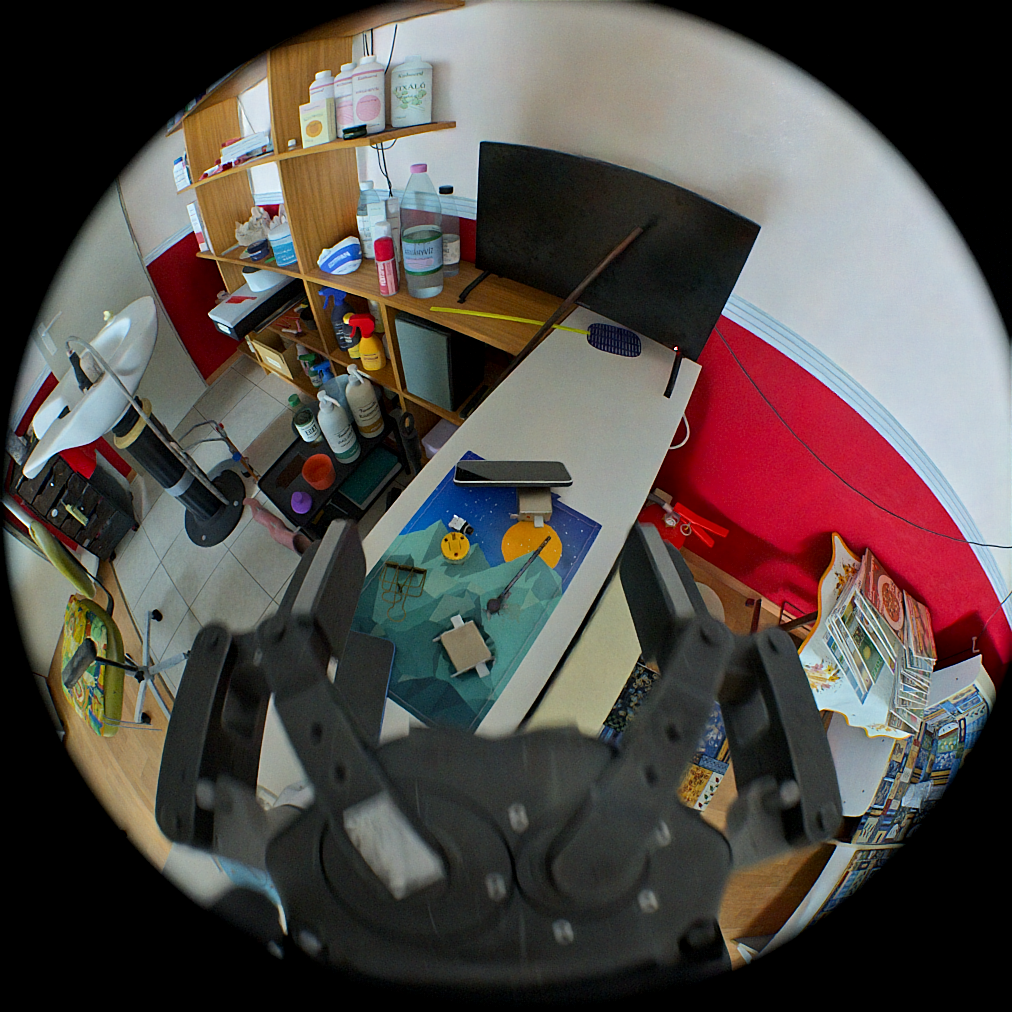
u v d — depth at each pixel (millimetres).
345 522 105
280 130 417
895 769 549
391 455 1323
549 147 526
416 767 53
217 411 1555
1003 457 272
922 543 619
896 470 583
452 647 424
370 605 465
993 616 420
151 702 859
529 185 534
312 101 361
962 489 430
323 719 52
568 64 329
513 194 565
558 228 590
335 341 1116
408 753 55
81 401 418
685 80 272
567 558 519
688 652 73
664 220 476
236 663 66
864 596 679
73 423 402
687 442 987
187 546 1216
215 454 1436
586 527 542
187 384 1459
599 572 514
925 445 479
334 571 91
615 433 627
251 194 911
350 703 395
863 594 692
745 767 63
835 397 603
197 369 1499
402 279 813
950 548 535
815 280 459
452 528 522
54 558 369
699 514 1179
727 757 668
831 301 465
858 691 611
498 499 552
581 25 226
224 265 1050
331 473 1051
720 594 1331
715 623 78
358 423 1106
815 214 357
